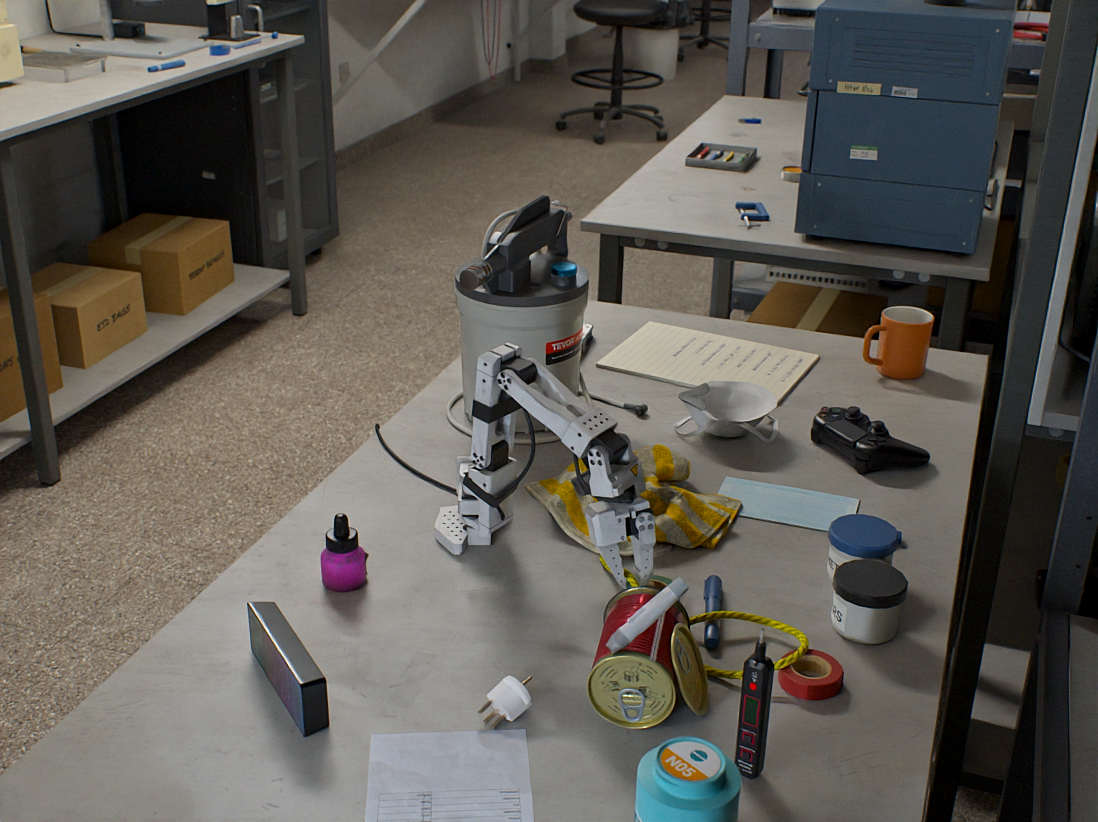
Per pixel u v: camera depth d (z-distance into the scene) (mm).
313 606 1468
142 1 3713
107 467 3413
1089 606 2468
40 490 3296
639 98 7595
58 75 3457
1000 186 2798
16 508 3213
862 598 1394
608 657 1259
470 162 6237
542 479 1747
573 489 1644
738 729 1209
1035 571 2623
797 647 1415
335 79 5915
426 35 6738
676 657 1272
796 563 1568
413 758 1241
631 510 1433
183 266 3960
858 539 1497
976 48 2198
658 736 1277
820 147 2349
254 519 3187
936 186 2311
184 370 3982
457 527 1601
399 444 1831
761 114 3378
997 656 2362
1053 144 1690
